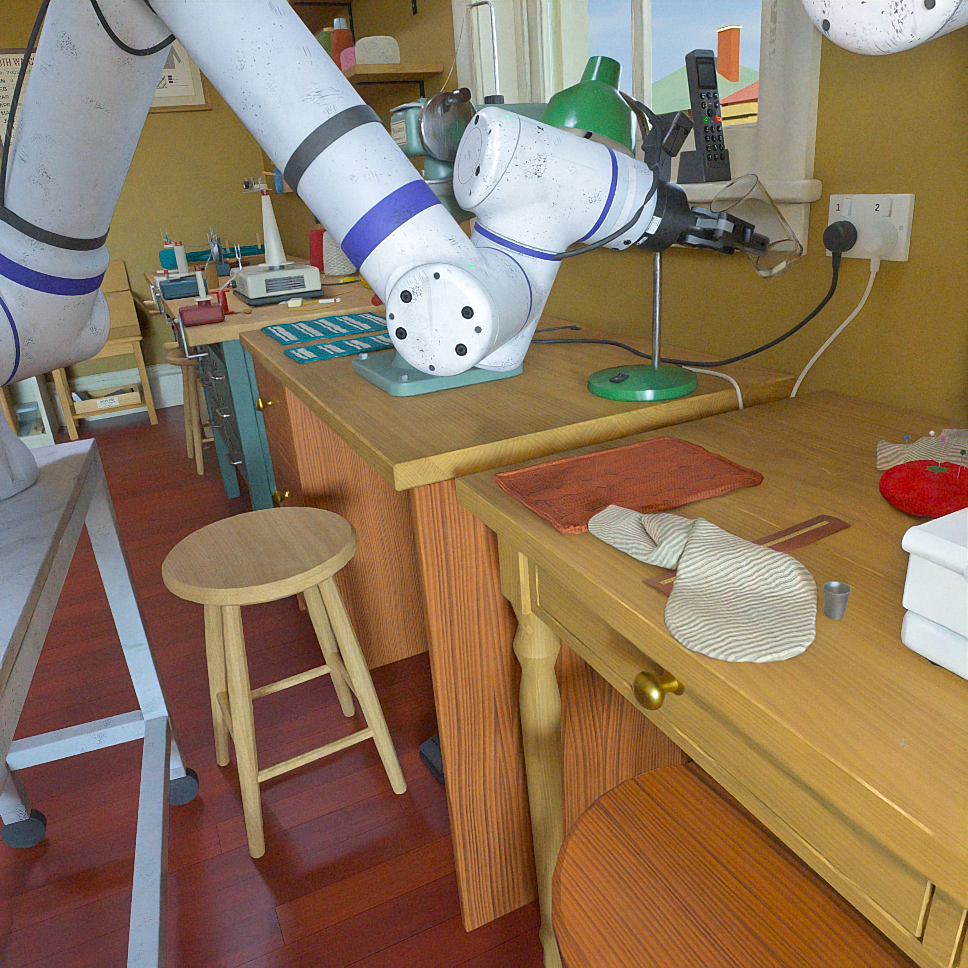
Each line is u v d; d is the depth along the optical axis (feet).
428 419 3.247
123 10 2.617
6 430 3.201
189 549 4.160
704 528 1.985
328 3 7.649
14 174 2.953
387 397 3.639
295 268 7.002
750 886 2.038
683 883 2.063
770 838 2.178
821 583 1.830
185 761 4.617
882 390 3.166
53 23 2.659
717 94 3.780
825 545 2.007
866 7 1.226
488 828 3.511
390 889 3.940
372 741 5.031
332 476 5.181
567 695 3.467
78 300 3.317
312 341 5.184
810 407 3.121
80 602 7.122
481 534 2.993
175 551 4.145
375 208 2.115
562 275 5.252
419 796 4.542
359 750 4.958
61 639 6.518
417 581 5.732
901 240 2.902
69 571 7.763
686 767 2.460
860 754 1.296
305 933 3.729
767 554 1.850
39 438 12.038
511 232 2.476
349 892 3.939
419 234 2.132
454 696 3.183
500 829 3.548
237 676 3.932
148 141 12.511
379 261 2.163
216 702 4.662
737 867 2.098
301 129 2.088
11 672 2.018
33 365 3.341
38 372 3.438
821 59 3.060
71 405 12.961
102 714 5.496
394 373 3.780
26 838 4.325
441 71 6.174
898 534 2.032
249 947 3.675
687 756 3.989
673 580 1.878
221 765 4.893
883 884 1.410
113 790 4.757
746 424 2.978
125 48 2.536
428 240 2.137
